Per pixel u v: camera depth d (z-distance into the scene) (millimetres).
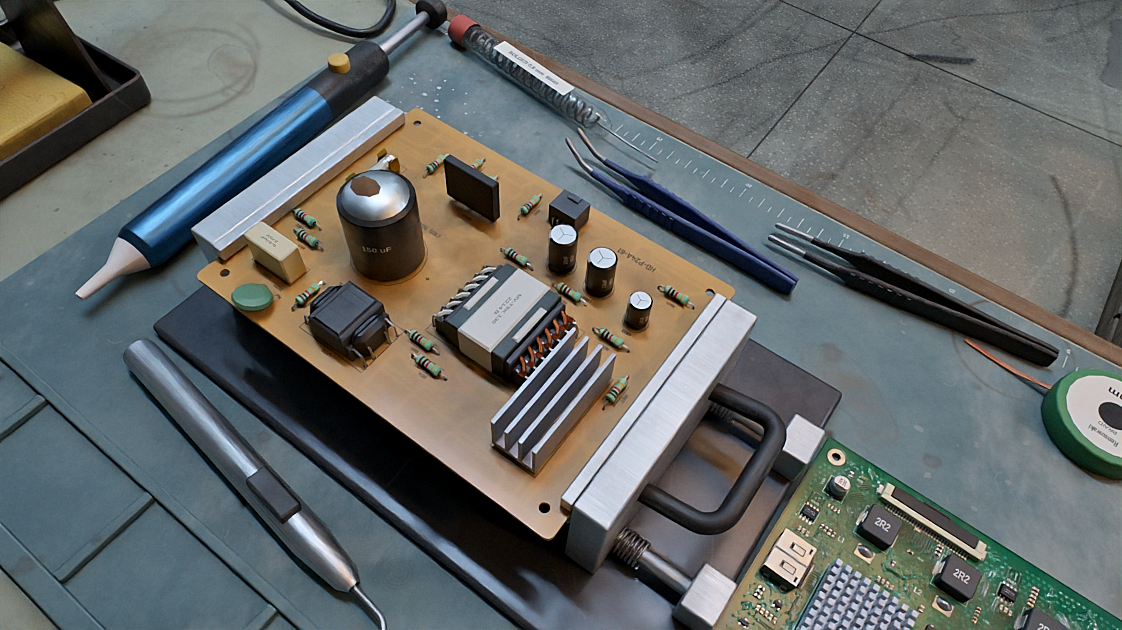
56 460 260
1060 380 289
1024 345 298
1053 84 1633
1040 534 262
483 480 216
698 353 236
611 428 227
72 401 273
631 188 348
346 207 231
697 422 264
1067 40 1729
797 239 335
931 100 1582
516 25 1660
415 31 392
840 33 1701
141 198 330
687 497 258
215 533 249
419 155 289
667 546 248
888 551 254
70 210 326
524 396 219
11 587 238
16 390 275
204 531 246
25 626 232
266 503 239
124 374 280
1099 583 254
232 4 415
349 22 411
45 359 282
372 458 260
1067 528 264
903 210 1397
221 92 374
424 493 254
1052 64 1674
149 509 252
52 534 246
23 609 235
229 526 250
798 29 1702
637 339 246
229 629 232
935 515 259
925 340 307
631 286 258
